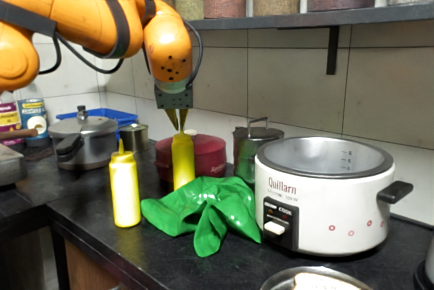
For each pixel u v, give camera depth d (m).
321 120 0.955
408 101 0.807
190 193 0.951
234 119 1.168
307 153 0.861
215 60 1.170
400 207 0.869
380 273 0.668
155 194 0.993
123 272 0.736
